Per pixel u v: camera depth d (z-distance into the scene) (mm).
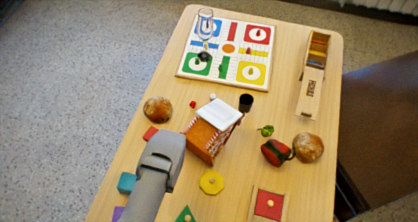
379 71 1522
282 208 887
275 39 1269
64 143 1802
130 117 1897
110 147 1789
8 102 1956
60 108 1932
